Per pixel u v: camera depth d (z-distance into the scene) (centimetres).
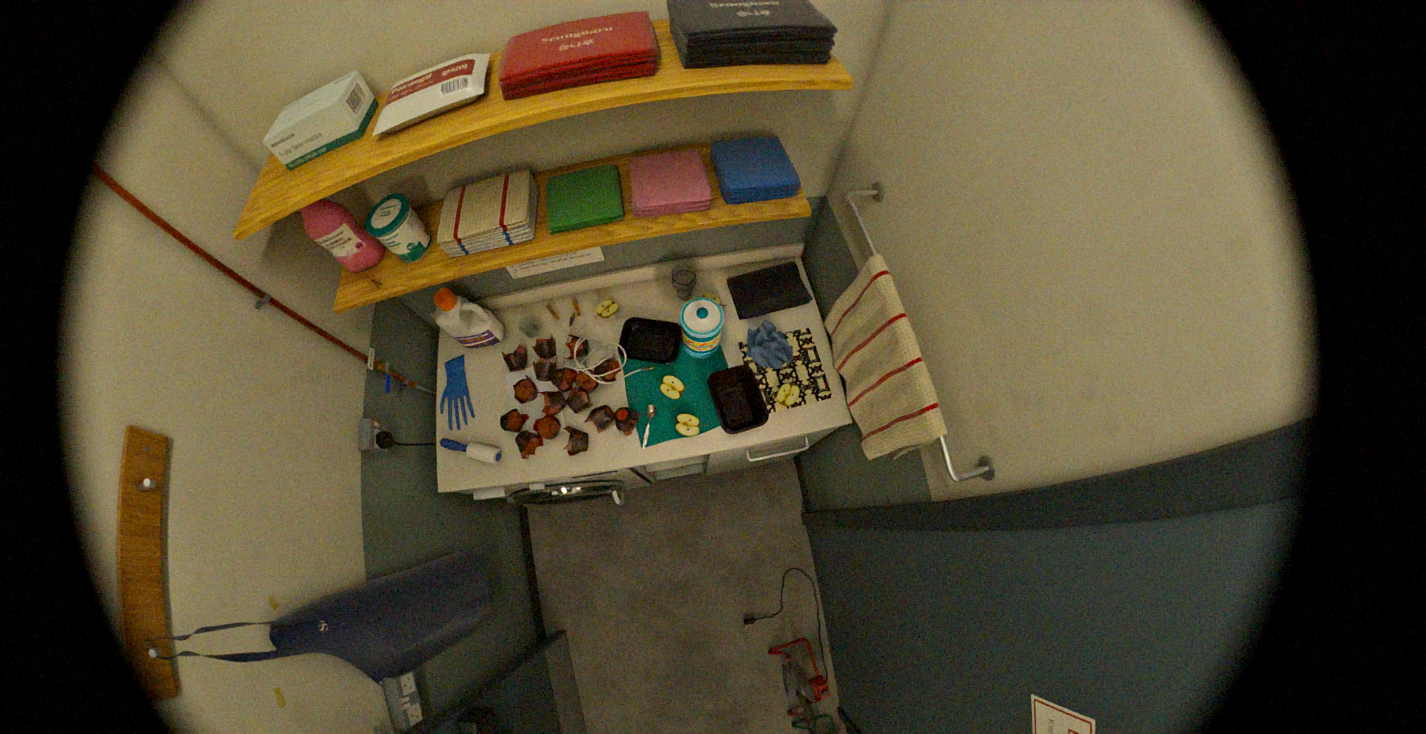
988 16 38.0
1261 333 15.8
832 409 122.7
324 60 45.1
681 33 48.9
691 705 165.3
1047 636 44.6
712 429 121.3
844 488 140.8
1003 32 37.0
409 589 84.3
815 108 82.9
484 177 84.7
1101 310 36.6
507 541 167.3
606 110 76.1
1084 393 41.1
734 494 201.1
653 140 86.3
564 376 121.1
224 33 29.5
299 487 65.6
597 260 125.0
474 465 118.4
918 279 78.2
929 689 81.2
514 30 54.6
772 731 159.0
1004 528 56.2
